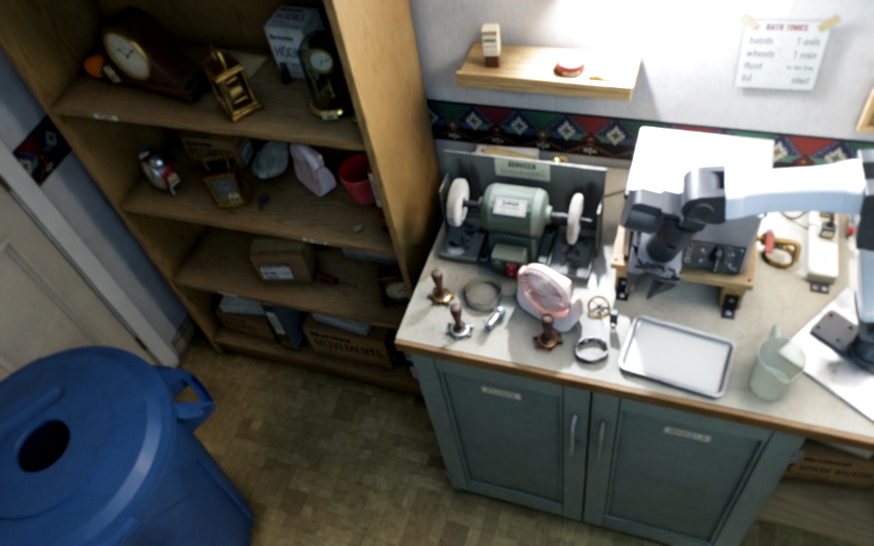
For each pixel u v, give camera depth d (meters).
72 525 1.513
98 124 1.902
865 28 1.272
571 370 1.400
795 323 1.388
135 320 2.395
